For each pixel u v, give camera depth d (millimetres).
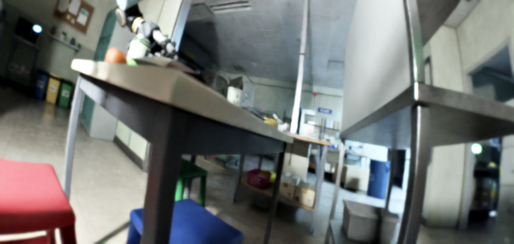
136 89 174
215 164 3431
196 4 3981
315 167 5902
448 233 1129
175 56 574
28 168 215
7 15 1112
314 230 1550
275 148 735
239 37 5044
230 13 4034
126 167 1631
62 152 1090
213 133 282
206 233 415
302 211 2042
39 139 963
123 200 1061
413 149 264
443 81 1743
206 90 191
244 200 2010
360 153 5120
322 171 1548
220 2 3723
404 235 226
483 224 909
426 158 234
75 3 2486
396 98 350
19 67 1501
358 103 785
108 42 2054
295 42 4429
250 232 1323
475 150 1520
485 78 1640
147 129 213
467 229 1019
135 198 1173
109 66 232
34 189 188
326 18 3203
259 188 1846
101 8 3122
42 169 257
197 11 4232
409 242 214
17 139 681
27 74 1597
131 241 345
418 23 270
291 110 7090
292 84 7300
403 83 318
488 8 835
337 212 2158
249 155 6424
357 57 884
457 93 204
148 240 166
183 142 206
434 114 271
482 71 1688
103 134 2057
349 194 3373
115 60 350
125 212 947
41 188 208
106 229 706
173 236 351
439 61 1818
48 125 1334
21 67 1439
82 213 683
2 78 1153
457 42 1652
